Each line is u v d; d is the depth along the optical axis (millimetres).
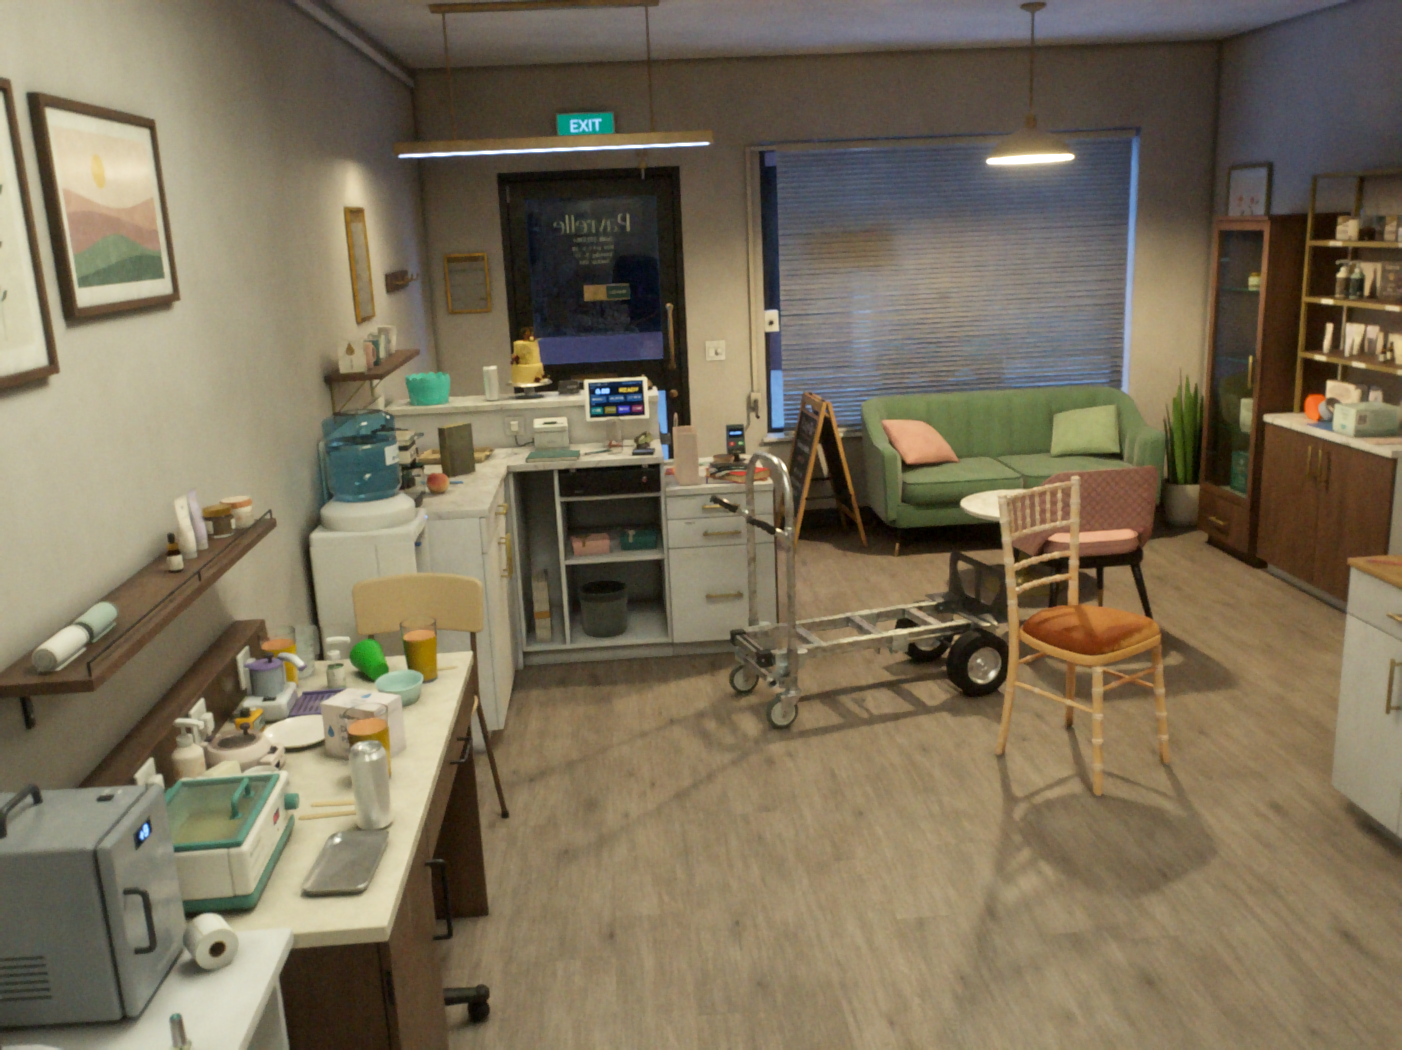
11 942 1615
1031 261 7155
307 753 2604
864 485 7358
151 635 2156
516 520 5094
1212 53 6900
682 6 5078
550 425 5150
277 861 2155
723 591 5190
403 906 2095
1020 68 6843
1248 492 6108
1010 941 3129
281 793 2188
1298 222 5772
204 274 3068
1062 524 4181
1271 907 3227
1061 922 3202
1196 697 4615
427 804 2379
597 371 7085
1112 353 7318
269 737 2667
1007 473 6630
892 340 7197
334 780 2468
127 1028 1647
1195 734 4295
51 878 1595
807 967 3058
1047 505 4156
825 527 7395
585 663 5265
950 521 6619
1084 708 3885
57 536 2188
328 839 2195
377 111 5596
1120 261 7191
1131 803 3821
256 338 3483
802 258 7058
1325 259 5825
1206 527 6571
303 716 2756
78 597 2257
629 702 4812
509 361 7025
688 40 6027
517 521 5139
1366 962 2978
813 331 7161
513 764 4299
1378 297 5428
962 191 7036
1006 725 4157
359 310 4846
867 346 7193
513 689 5003
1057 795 3895
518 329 6993
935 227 7072
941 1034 2787
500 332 6982
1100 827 3682
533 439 5189
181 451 2833
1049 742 4284
